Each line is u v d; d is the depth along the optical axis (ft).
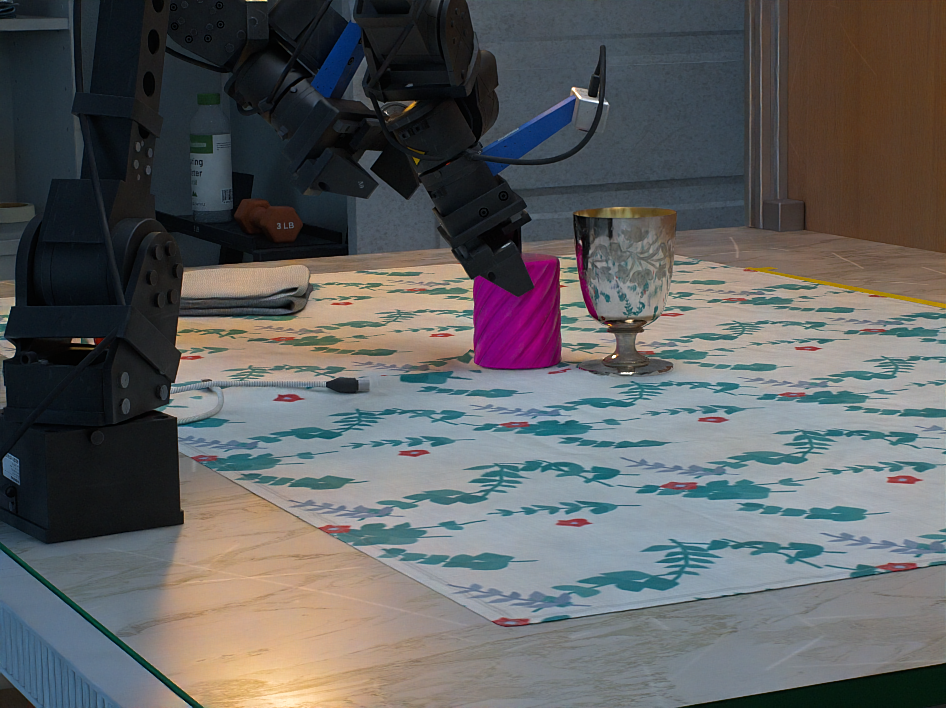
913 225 9.192
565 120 6.572
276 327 7.488
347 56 6.811
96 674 3.902
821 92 9.679
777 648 3.940
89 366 4.771
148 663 3.937
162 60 5.042
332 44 6.885
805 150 9.819
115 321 4.754
